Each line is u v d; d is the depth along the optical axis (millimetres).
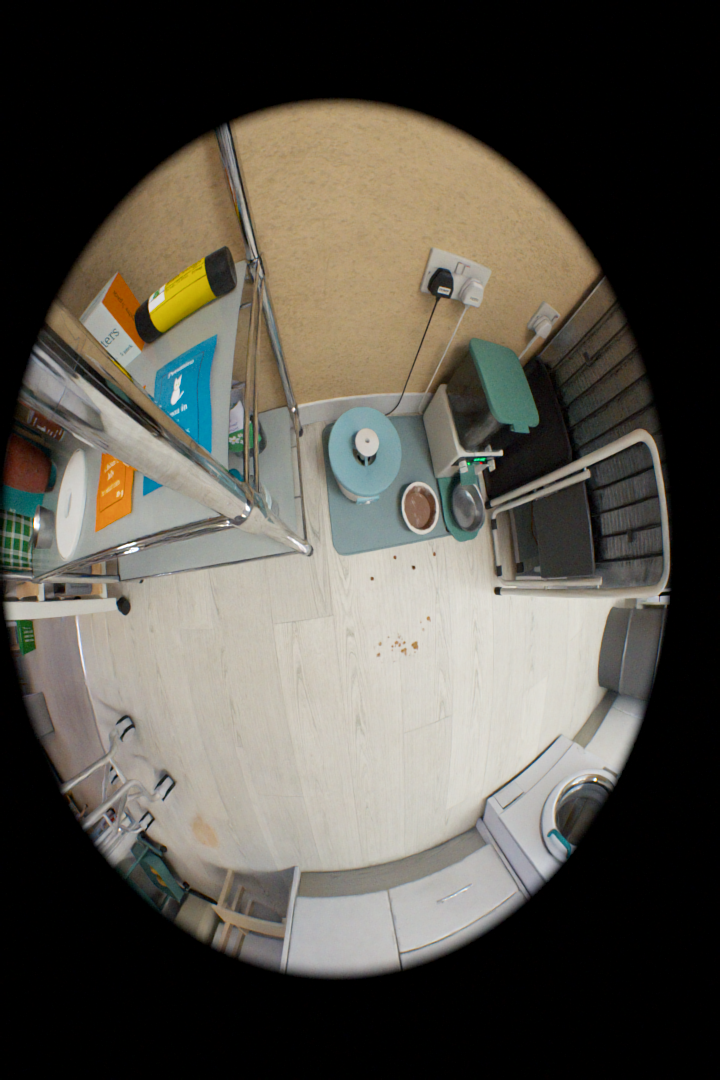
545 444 409
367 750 612
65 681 581
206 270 152
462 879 321
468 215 146
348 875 516
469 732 610
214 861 524
